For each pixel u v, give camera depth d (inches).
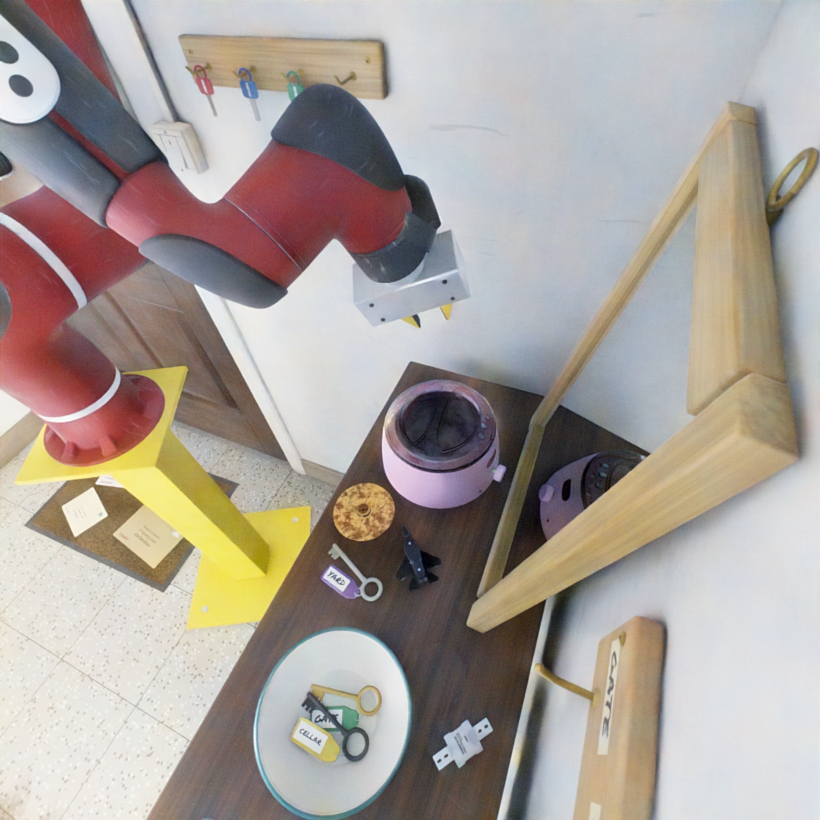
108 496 64.58
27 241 20.28
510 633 20.77
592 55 17.60
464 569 22.76
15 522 63.05
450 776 17.67
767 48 14.75
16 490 66.42
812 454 6.04
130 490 36.52
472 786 17.44
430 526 24.33
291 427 55.94
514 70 18.98
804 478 6.06
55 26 16.96
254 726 18.10
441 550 23.45
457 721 18.78
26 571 58.39
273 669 19.34
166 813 17.49
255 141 26.72
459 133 21.76
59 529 61.72
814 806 4.37
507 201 23.33
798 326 7.42
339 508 25.27
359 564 23.25
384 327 34.67
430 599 21.94
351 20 20.00
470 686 19.54
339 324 36.62
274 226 13.48
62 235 21.17
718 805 5.81
